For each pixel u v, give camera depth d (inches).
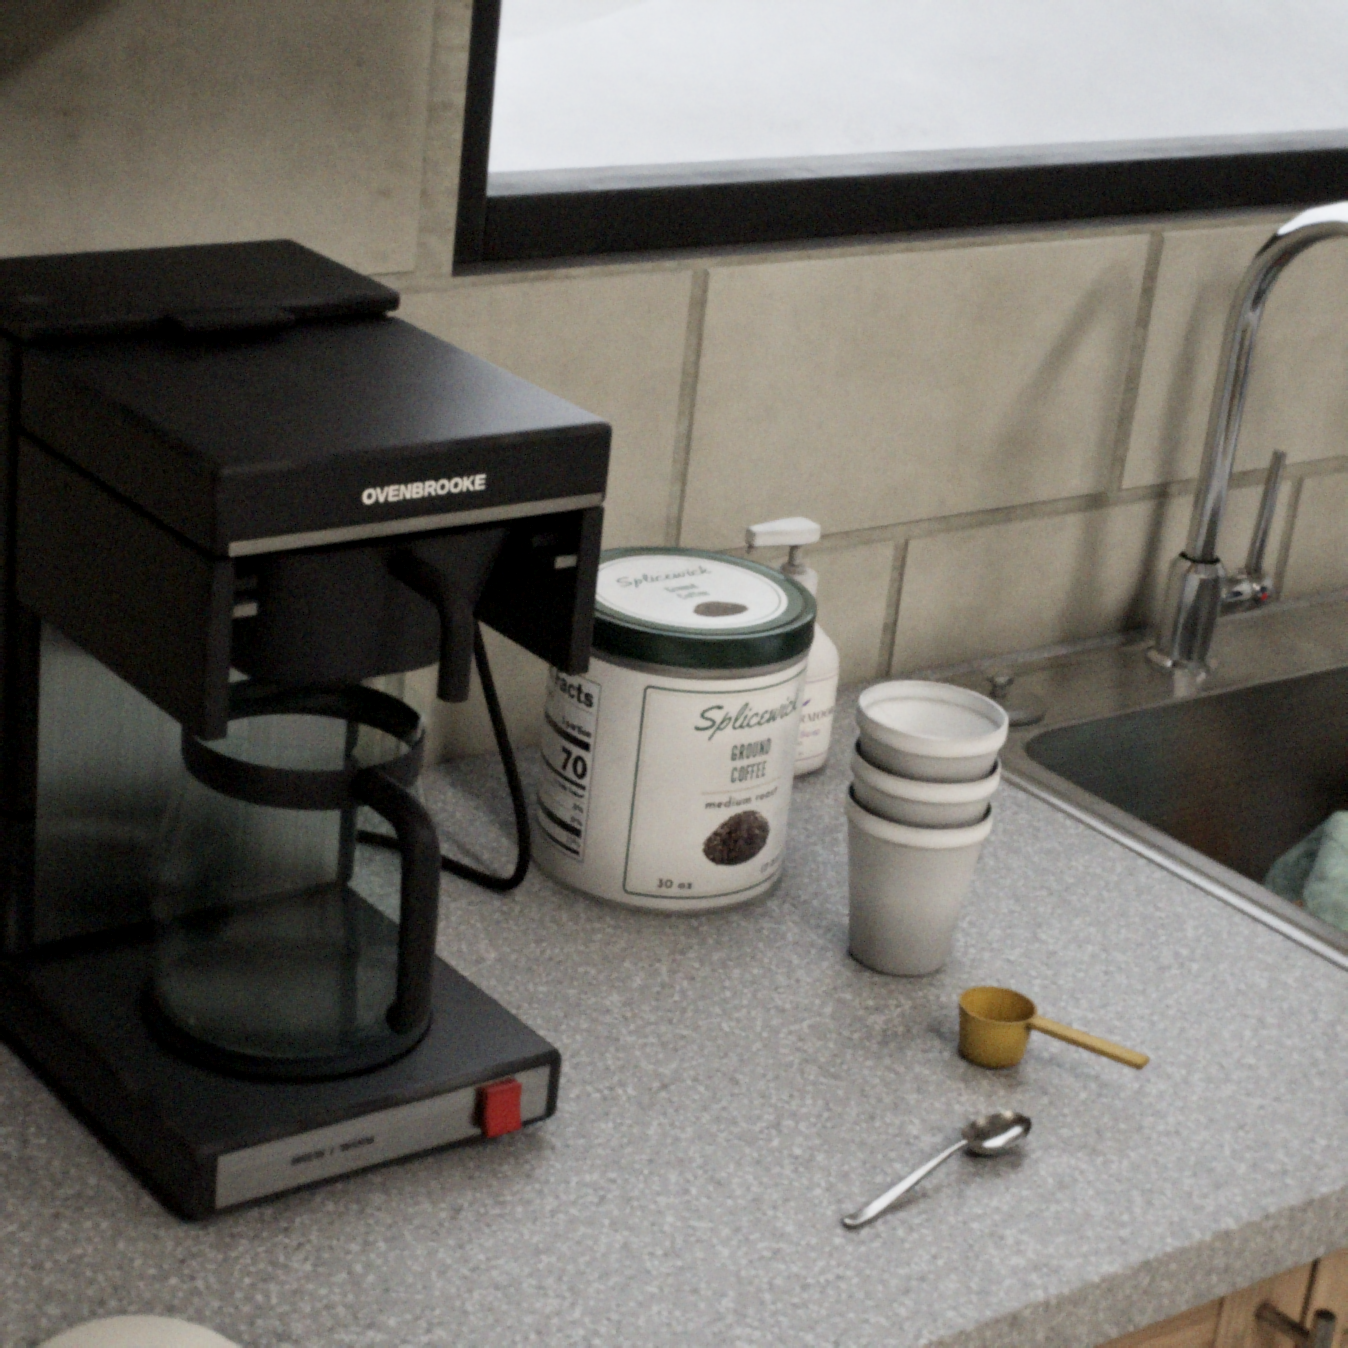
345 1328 48.94
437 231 65.81
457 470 48.94
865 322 74.69
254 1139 51.05
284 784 51.16
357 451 47.71
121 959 56.45
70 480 50.42
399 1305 49.72
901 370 76.09
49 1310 48.54
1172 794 81.33
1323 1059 61.61
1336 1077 60.93
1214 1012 63.11
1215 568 81.28
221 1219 51.60
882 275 74.46
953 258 75.77
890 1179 55.25
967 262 76.13
